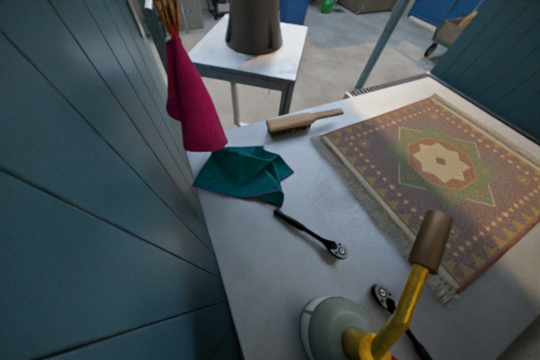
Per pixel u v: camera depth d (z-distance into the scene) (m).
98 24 0.275
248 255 0.349
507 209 0.427
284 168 0.461
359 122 0.566
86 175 0.171
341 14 3.452
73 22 0.212
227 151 0.440
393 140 0.530
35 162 0.126
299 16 2.868
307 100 1.934
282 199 0.406
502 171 0.489
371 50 2.682
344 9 3.605
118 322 0.164
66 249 0.133
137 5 2.293
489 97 1.264
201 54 0.690
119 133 0.254
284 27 0.876
